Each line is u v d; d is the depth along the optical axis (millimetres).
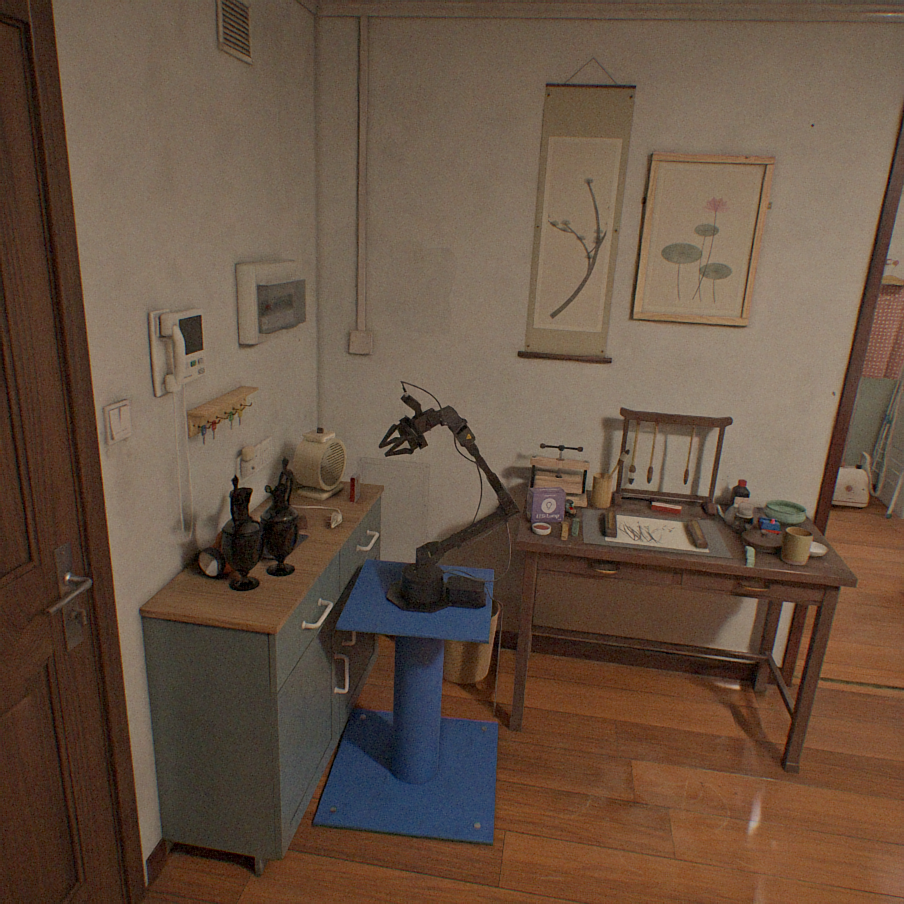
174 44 1695
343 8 2483
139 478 1725
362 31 2494
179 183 1773
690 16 2325
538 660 3049
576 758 2495
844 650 3241
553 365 2739
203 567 1948
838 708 2835
